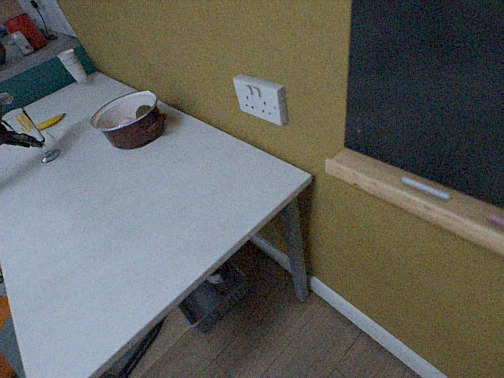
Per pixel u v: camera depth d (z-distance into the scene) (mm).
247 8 519
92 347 495
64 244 688
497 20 272
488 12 273
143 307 528
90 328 521
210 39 663
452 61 325
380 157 497
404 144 444
